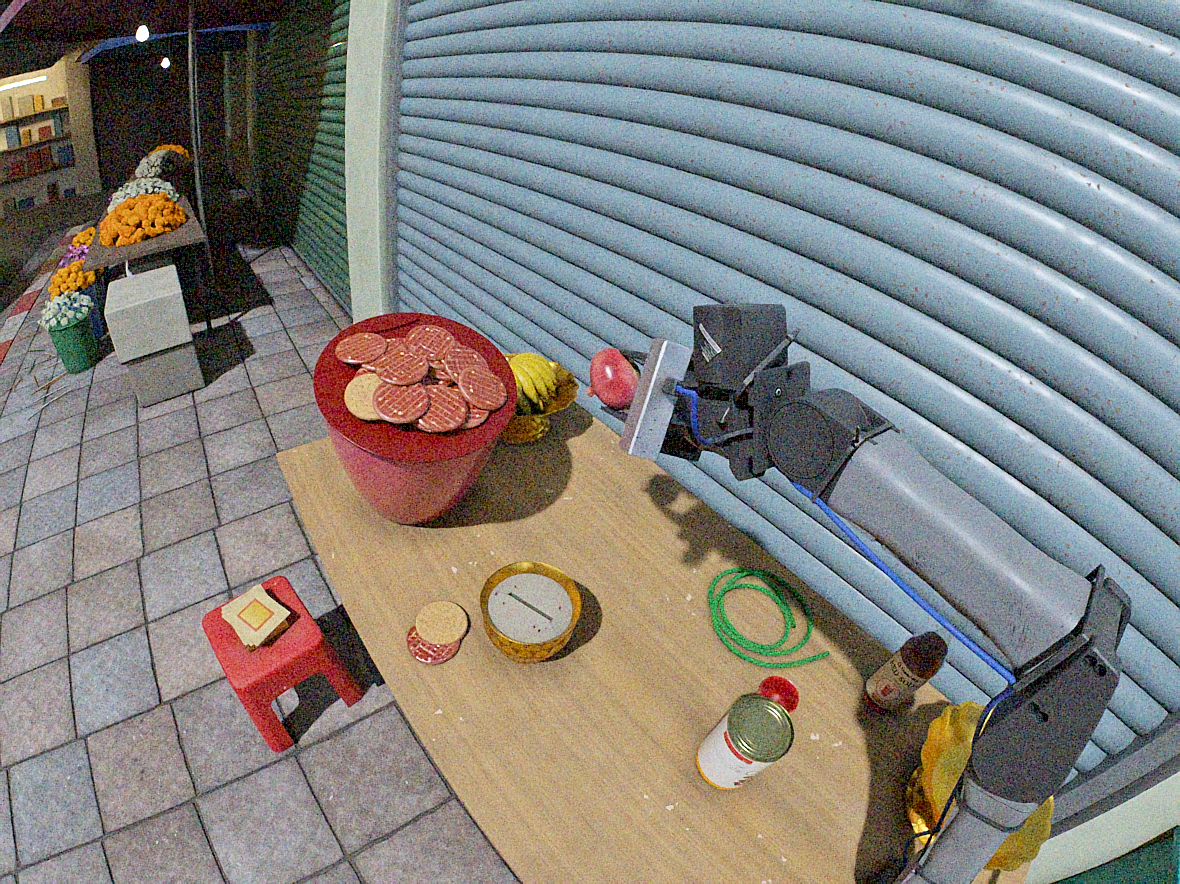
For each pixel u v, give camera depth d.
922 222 0.617
